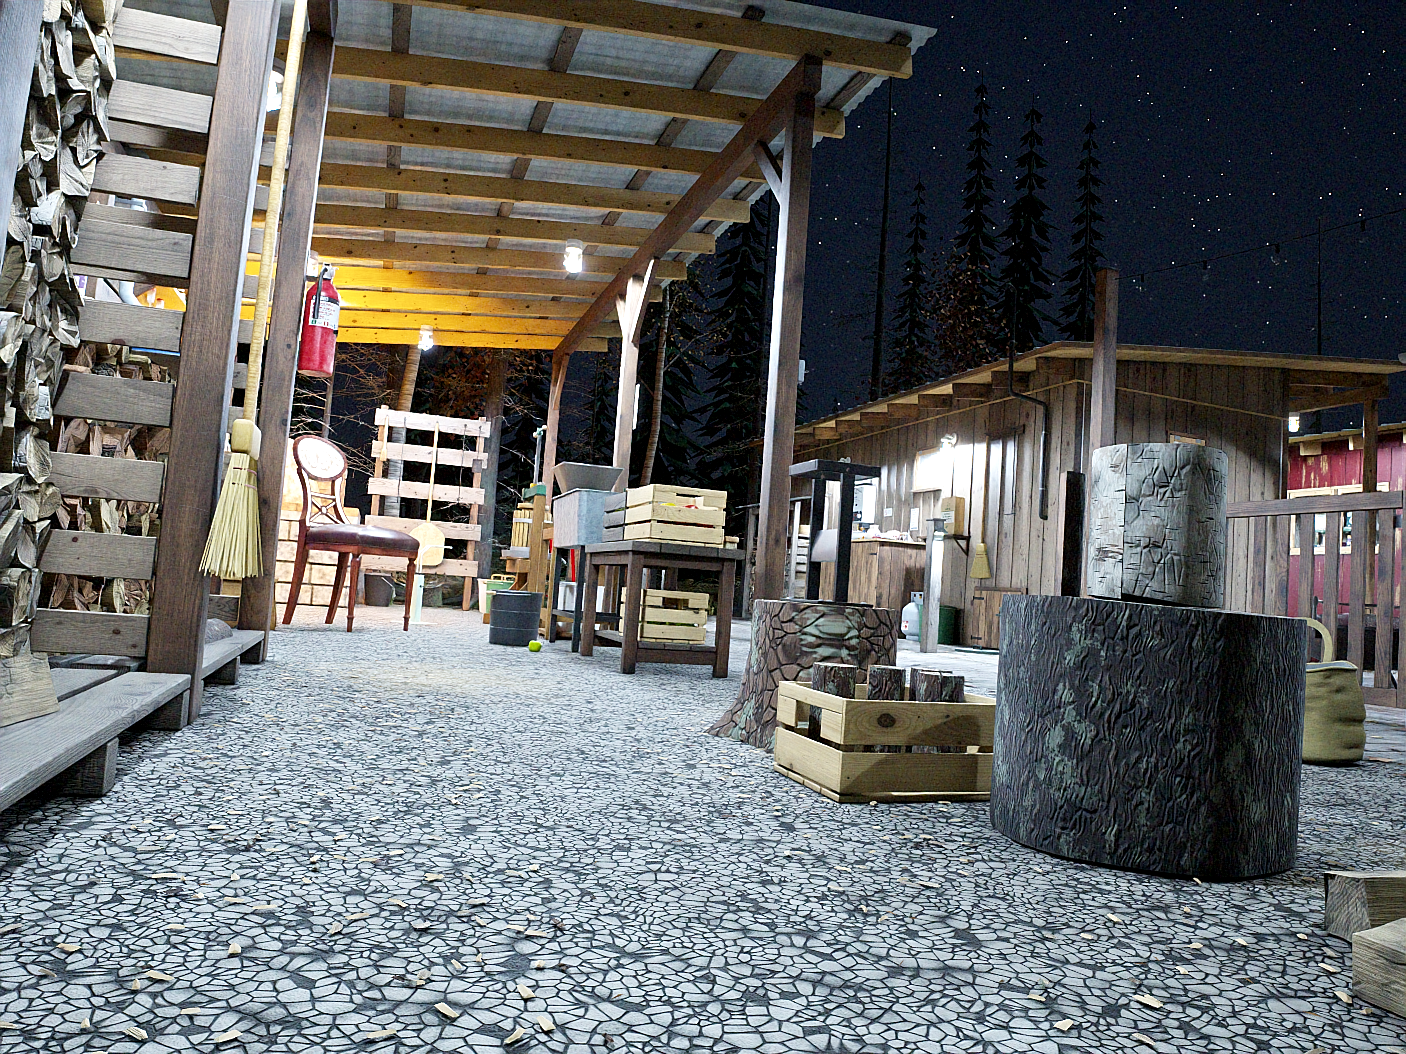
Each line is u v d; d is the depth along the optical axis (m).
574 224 5.874
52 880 0.912
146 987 0.707
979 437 8.851
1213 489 1.369
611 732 2.166
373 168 4.915
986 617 8.421
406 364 11.016
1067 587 1.497
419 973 0.774
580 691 2.927
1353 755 2.364
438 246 6.188
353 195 5.390
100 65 1.754
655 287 7.300
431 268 6.789
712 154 4.890
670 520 3.681
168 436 2.709
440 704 2.377
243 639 2.656
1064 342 7.310
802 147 3.741
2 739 1.070
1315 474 10.782
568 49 3.851
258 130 1.909
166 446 2.709
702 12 3.597
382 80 3.796
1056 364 7.616
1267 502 4.302
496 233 5.714
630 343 6.127
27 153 1.457
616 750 1.935
